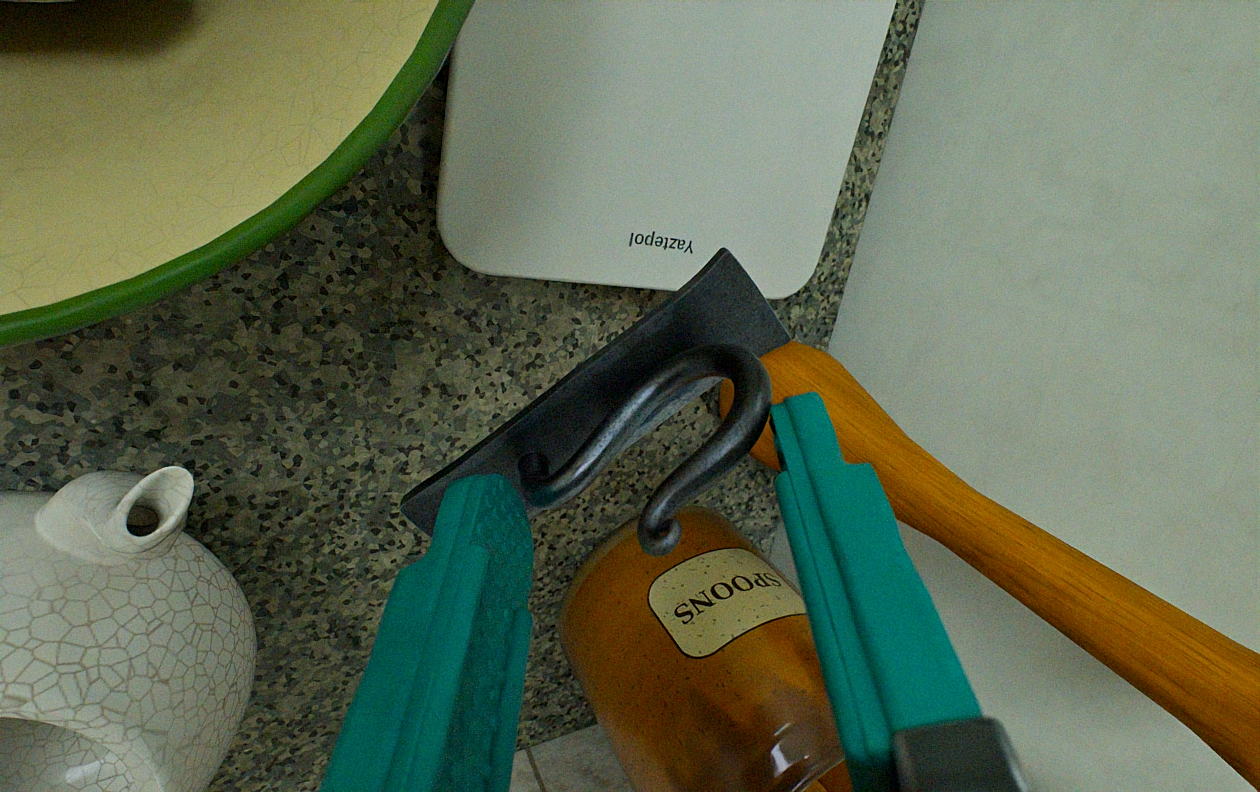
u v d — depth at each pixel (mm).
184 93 145
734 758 219
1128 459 237
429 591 117
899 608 88
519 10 195
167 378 206
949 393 300
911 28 288
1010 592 210
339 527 253
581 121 217
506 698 122
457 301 240
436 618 112
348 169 127
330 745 293
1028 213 265
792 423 123
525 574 147
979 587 291
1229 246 210
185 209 127
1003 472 279
